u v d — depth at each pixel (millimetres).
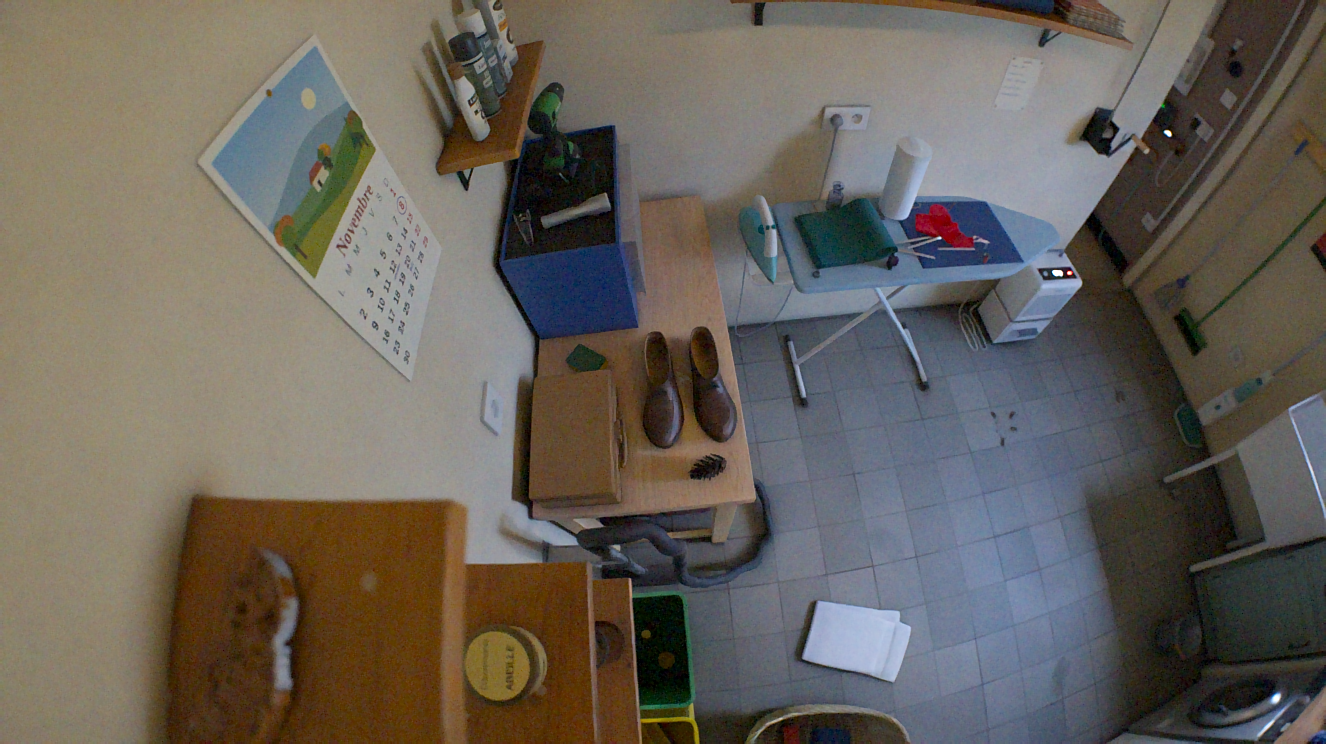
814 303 2167
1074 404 1851
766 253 1295
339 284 489
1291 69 643
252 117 333
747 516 1838
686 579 1245
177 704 179
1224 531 1328
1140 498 1552
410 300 656
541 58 965
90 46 146
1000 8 743
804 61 1124
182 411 265
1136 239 2007
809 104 1249
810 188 1547
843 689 1450
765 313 2217
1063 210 1595
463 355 834
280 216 387
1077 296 2152
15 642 88
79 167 164
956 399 1964
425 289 704
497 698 425
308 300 436
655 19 1013
